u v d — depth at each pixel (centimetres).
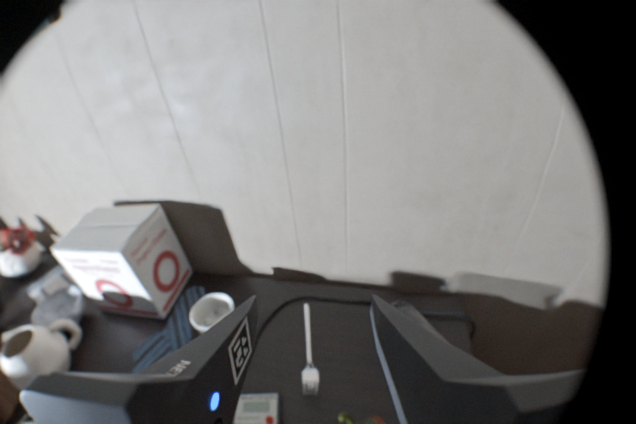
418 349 7.8
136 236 55.3
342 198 51.2
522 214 43.0
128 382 5.2
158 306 62.0
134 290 58.7
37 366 47.8
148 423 5.4
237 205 59.2
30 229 83.5
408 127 40.3
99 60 45.7
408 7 30.7
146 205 62.8
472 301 58.2
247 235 64.2
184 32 39.6
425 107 37.8
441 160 41.9
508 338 62.2
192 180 58.2
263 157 50.3
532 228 43.9
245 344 10.7
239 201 58.3
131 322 64.6
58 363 51.4
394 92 37.8
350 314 57.1
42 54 46.9
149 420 5.4
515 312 56.6
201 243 70.5
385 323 10.0
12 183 78.1
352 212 52.5
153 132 53.0
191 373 7.3
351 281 64.5
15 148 67.2
